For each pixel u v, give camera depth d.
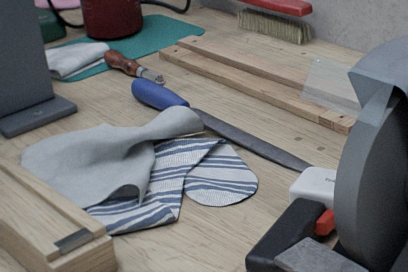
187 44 1.210
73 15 1.423
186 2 1.438
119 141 0.883
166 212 0.782
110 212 0.802
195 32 1.283
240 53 1.156
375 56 0.542
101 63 1.193
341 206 0.542
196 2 1.444
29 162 0.882
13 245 0.742
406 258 0.563
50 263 0.685
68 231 0.728
